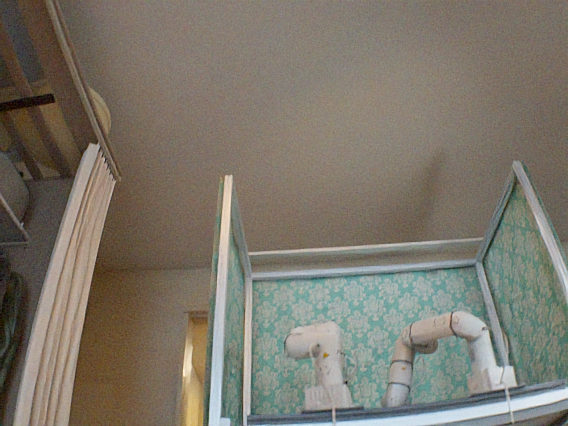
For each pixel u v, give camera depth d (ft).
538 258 5.715
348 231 10.086
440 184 9.023
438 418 4.000
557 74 6.974
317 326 5.517
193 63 6.950
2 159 5.500
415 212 9.650
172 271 11.031
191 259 10.781
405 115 7.749
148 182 8.870
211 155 8.389
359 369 6.846
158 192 9.084
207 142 8.157
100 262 10.863
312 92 7.402
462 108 7.614
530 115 7.677
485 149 8.317
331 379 4.519
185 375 9.306
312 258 10.812
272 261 10.876
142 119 7.730
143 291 10.719
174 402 8.944
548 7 6.044
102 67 6.915
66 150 6.384
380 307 7.540
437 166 8.653
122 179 8.791
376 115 7.754
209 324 4.892
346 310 7.525
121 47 6.670
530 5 6.059
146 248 10.449
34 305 5.297
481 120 7.801
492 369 4.251
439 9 6.247
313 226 9.939
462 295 7.512
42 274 5.595
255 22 6.456
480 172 8.774
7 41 4.918
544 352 5.390
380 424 4.028
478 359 4.517
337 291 7.784
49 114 5.884
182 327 9.863
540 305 5.657
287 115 7.747
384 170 8.727
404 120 7.831
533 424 4.592
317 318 7.512
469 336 4.644
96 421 8.705
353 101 7.538
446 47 6.730
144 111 7.605
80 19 6.253
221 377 4.465
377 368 6.852
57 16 4.751
